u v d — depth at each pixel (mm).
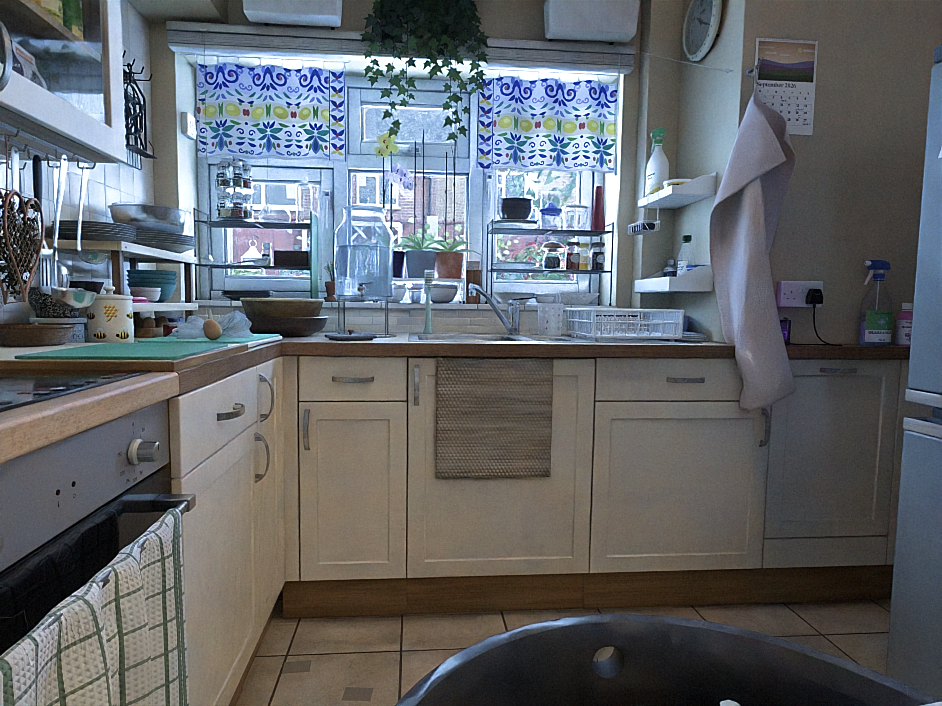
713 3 1984
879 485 1998
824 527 1993
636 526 1939
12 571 607
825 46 1906
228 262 2545
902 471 1277
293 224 2327
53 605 677
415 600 1945
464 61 2277
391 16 2186
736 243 1899
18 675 531
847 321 1991
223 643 1253
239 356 1339
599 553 1930
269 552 1657
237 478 1347
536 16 2352
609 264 2558
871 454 1991
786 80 1900
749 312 1836
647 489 1931
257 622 1511
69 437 706
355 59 2272
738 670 782
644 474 1926
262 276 2560
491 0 2332
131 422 862
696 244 2179
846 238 1966
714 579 2027
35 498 643
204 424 1115
